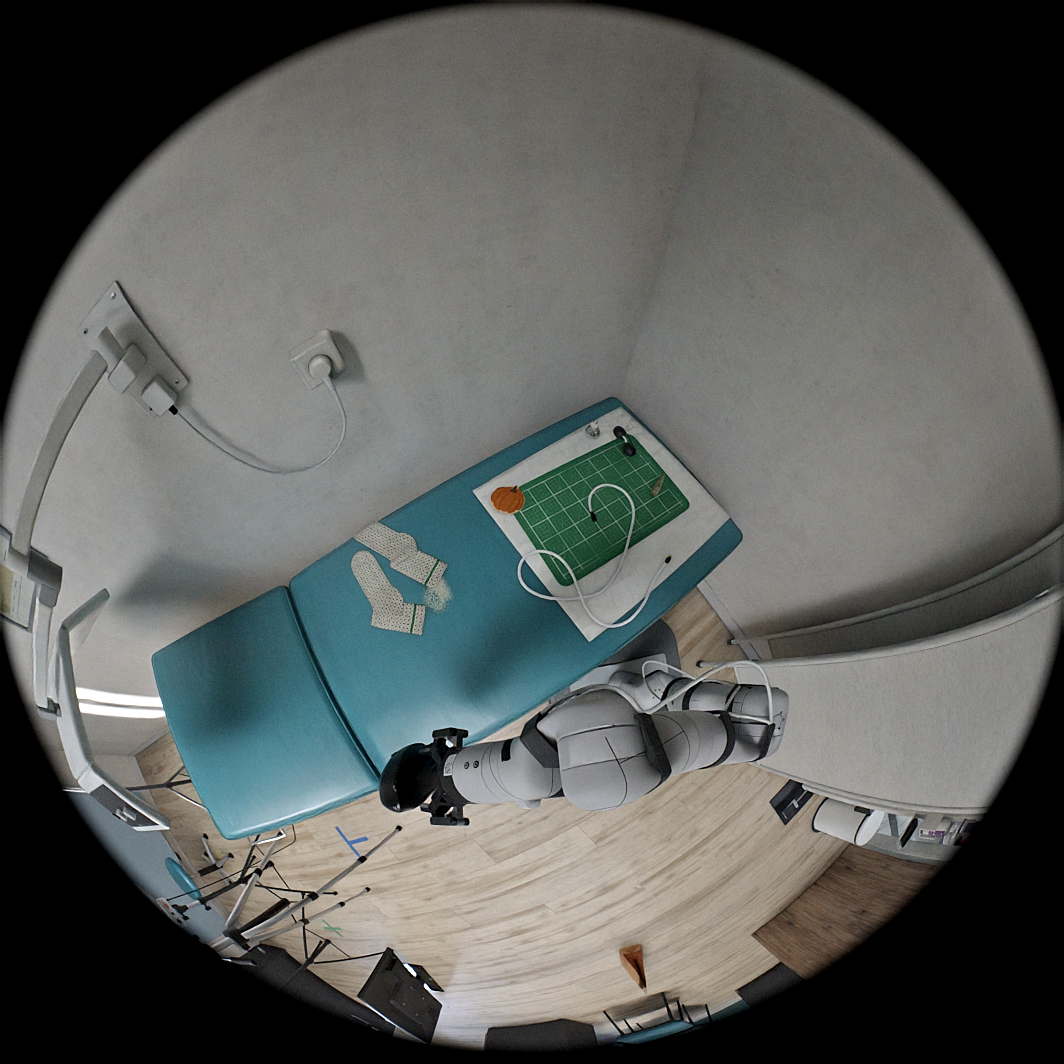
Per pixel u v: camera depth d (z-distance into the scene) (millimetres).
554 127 244
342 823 942
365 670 695
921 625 383
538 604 772
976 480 203
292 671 660
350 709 655
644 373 1017
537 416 1024
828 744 528
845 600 685
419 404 698
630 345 954
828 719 548
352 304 405
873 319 298
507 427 982
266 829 391
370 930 592
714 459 966
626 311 795
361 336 468
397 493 921
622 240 552
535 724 246
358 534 833
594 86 155
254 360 361
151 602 472
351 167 196
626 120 240
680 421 1008
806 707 644
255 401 418
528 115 210
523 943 653
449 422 812
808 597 834
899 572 475
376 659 707
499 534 839
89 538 227
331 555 810
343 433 567
